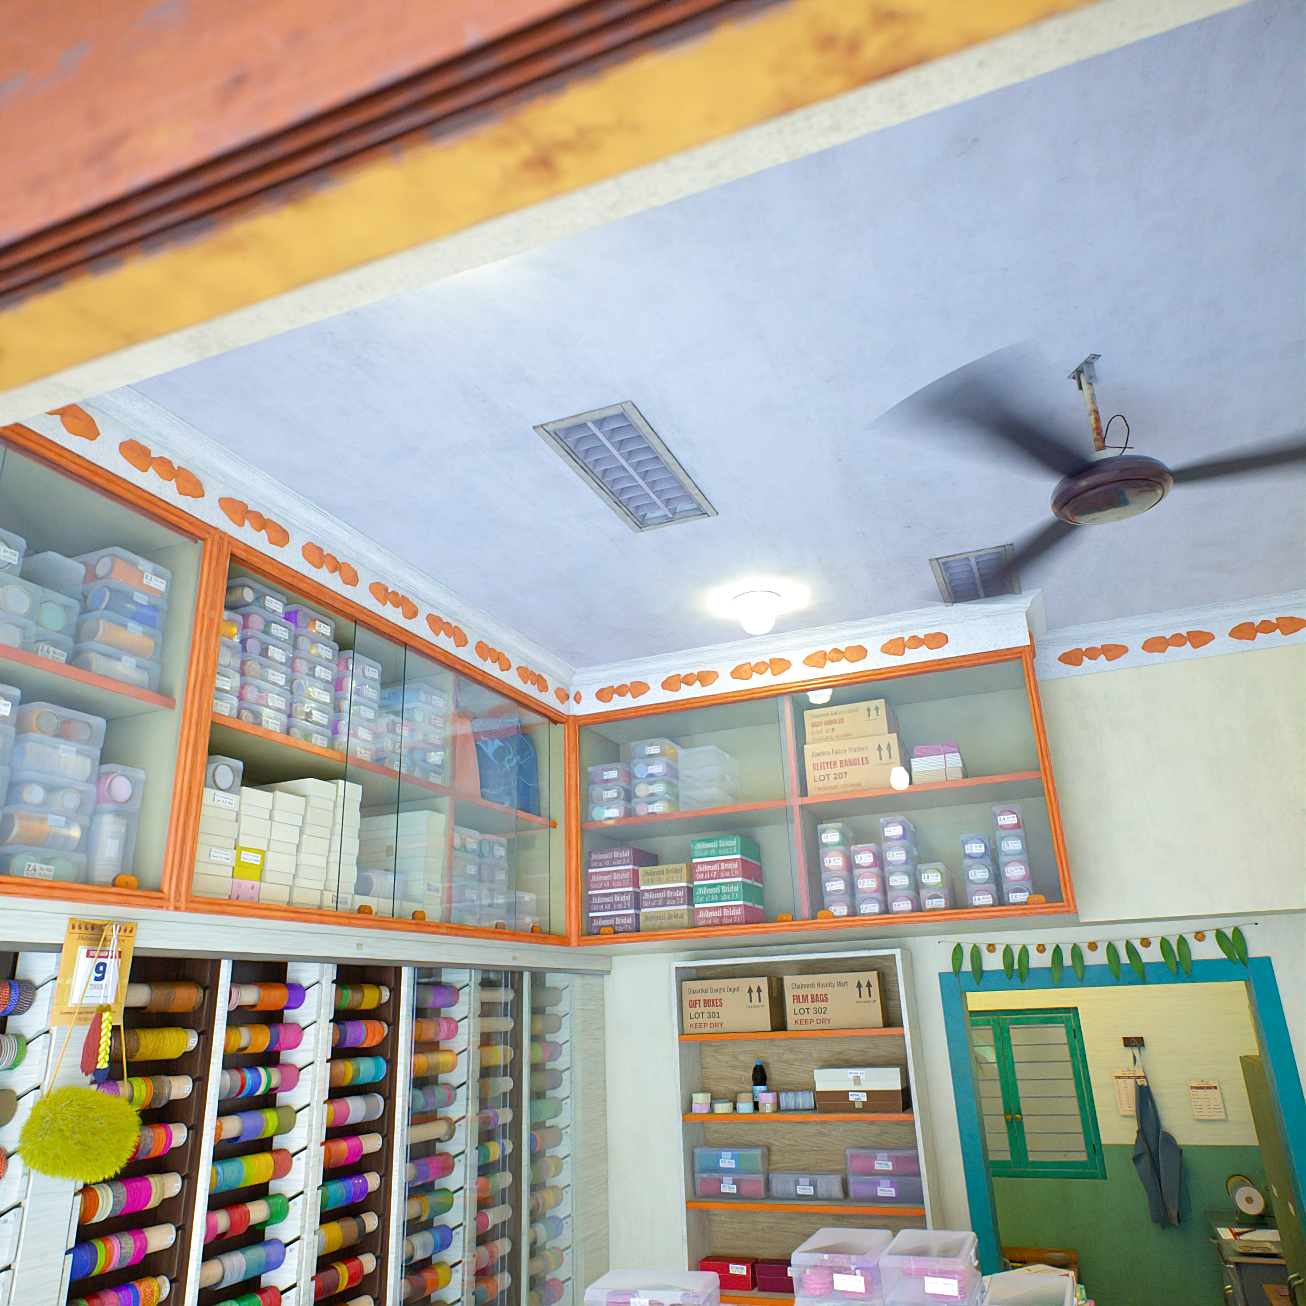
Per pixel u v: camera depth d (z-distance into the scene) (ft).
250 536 7.836
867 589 10.508
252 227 1.216
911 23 0.999
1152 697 11.434
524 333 6.367
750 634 11.627
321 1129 8.430
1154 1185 19.809
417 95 1.053
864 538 9.357
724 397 7.117
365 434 7.380
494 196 1.185
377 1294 8.897
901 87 2.074
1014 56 2.018
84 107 1.245
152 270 1.278
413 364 6.621
